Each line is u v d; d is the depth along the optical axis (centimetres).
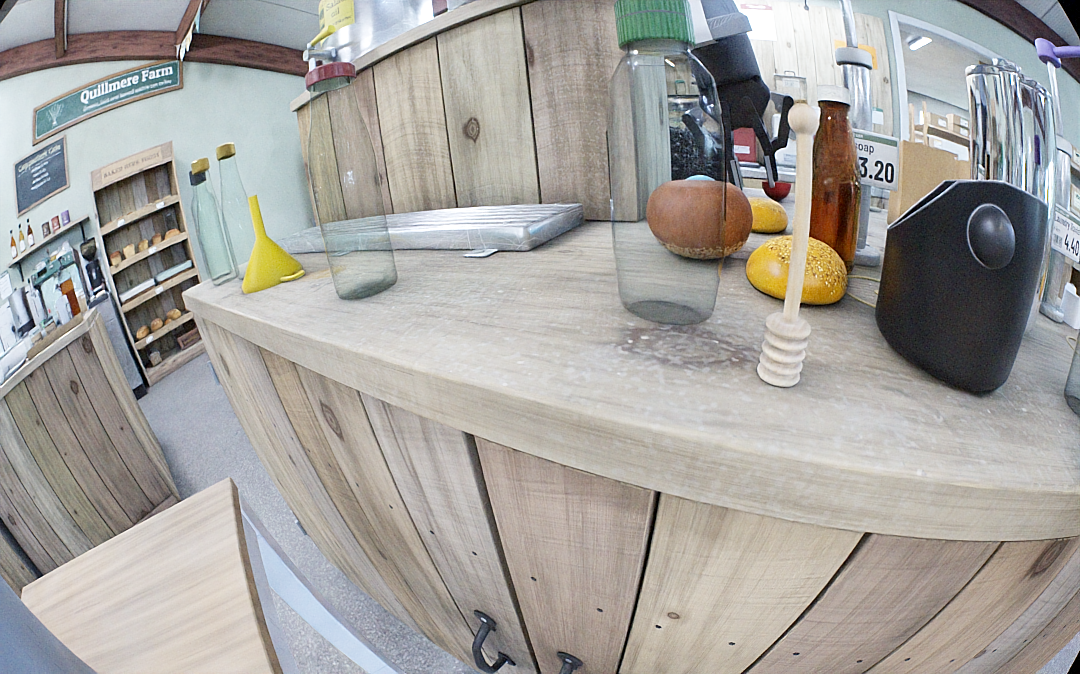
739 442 12.0
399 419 24.3
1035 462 5.1
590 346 19.0
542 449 16.9
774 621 15.7
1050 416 5.9
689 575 17.3
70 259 133.2
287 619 79.6
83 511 67.6
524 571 25.6
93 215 165.3
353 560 62.9
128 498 90.3
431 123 52.6
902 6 89.2
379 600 74.9
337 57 54.2
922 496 8.2
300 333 25.6
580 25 36.1
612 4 33.0
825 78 149.9
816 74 152.1
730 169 37.9
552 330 21.0
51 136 94.2
